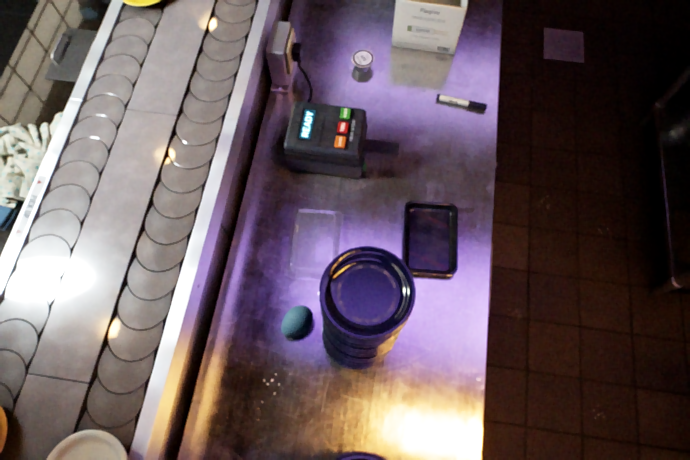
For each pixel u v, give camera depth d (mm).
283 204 1258
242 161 1281
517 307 2070
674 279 1931
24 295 1007
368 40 1453
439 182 1281
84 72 1207
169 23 1264
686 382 1959
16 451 897
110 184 1095
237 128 1163
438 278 1186
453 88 1390
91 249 1039
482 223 1239
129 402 931
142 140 1137
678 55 2552
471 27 1470
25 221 1062
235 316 1153
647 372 1973
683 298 2084
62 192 1092
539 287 2101
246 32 1258
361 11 1493
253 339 1134
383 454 1045
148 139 1138
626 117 2414
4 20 2641
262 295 1171
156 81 1197
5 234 1407
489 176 1287
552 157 2334
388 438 1057
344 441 1054
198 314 1107
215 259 1172
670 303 2075
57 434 907
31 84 1598
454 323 1147
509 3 2682
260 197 1266
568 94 2464
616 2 2685
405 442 1054
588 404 1928
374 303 785
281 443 1053
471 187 1276
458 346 1127
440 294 1172
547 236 2187
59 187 1097
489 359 1991
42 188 1091
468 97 1378
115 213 1069
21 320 988
